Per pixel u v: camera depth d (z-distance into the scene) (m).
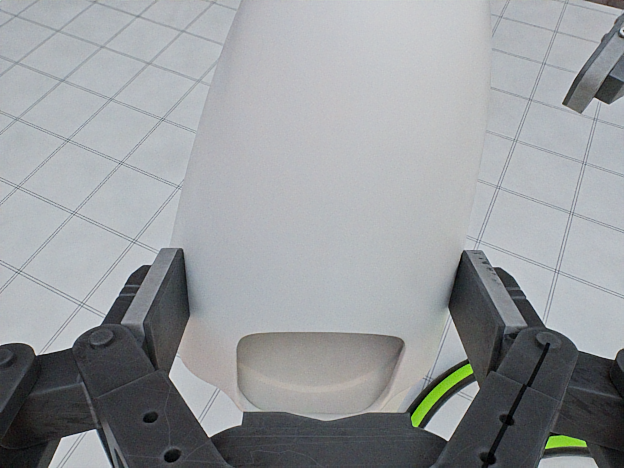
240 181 0.101
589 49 0.583
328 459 0.081
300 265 0.107
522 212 0.452
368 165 0.089
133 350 0.102
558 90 0.543
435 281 0.125
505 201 0.459
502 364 0.099
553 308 0.399
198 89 0.543
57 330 0.387
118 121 0.515
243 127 0.094
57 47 0.583
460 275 0.140
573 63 0.569
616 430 0.102
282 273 0.110
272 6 0.082
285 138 0.089
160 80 0.551
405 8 0.075
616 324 0.391
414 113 0.084
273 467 0.080
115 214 0.449
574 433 0.106
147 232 0.438
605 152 0.493
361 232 0.099
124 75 0.556
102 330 0.105
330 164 0.089
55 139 0.501
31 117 0.518
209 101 0.107
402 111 0.083
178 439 0.077
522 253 0.427
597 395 0.099
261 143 0.093
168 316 0.126
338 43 0.077
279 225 0.102
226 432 0.086
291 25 0.080
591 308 0.399
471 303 0.130
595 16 0.620
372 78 0.079
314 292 0.112
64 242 0.432
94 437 0.344
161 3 0.633
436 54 0.079
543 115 0.522
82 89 0.542
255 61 0.087
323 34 0.077
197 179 0.118
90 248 0.429
